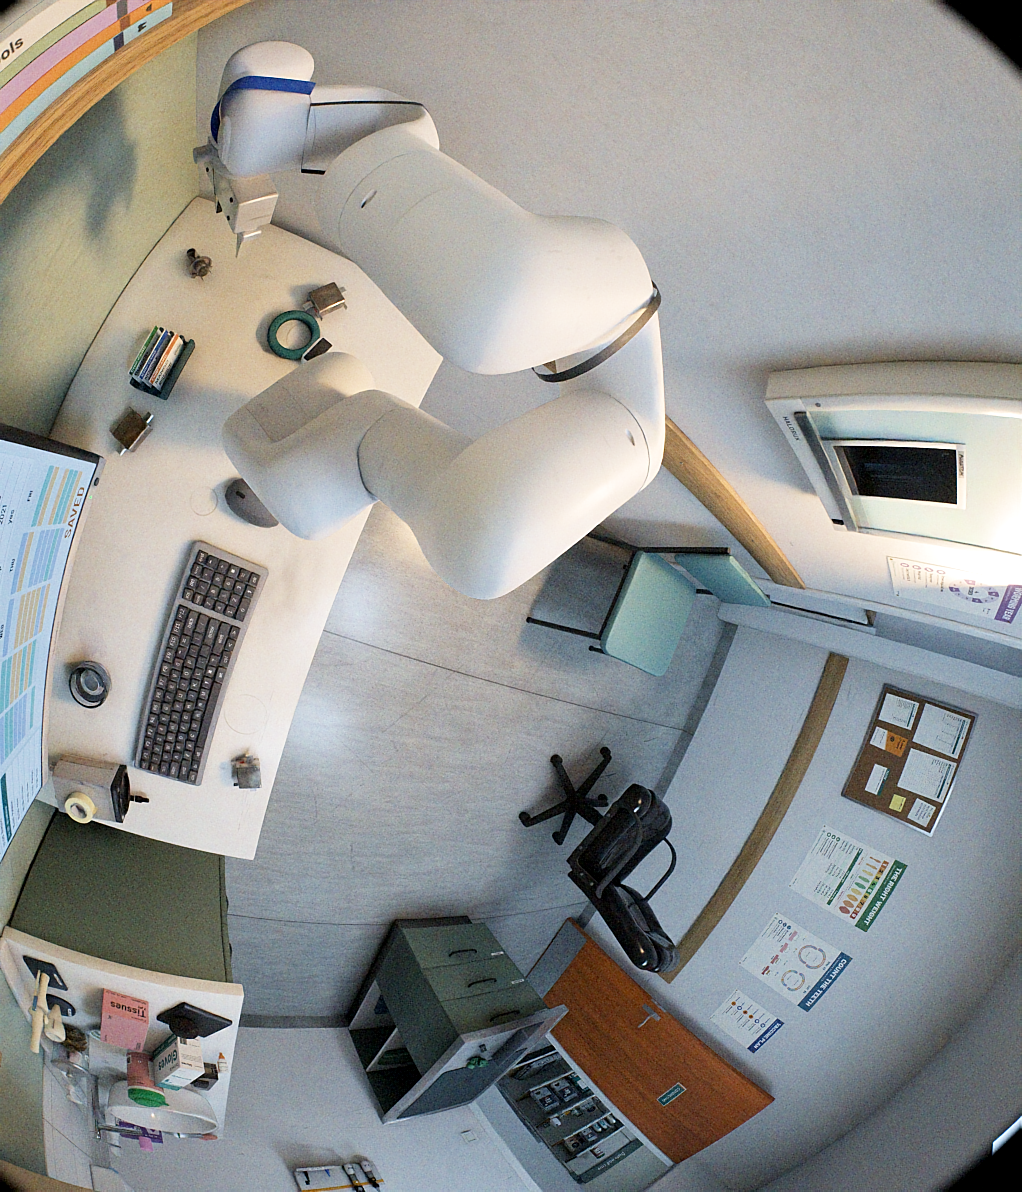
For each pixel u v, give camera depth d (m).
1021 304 0.113
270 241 0.530
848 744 1.727
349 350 0.650
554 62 0.182
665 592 1.567
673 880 2.261
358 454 0.329
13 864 0.457
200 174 0.388
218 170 0.216
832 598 1.218
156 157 0.263
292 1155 0.688
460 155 0.342
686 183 0.281
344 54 0.188
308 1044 1.512
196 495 0.586
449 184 0.138
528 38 0.157
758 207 0.264
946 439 0.319
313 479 0.313
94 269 0.326
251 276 0.536
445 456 0.287
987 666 1.136
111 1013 0.391
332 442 0.317
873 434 0.419
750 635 2.497
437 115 0.281
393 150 0.136
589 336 0.191
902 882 1.136
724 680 2.555
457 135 0.309
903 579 0.812
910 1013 0.653
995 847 0.768
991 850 0.781
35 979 0.339
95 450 0.484
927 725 1.355
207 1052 0.573
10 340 0.240
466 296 0.150
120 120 0.149
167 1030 0.516
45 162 0.109
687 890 2.150
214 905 0.856
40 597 0.348
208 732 0.645
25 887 0.478
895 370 0.328
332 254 0.588
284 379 0.372
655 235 0.378
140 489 0.537
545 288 0.150
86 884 0.636
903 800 1.327
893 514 0.544
